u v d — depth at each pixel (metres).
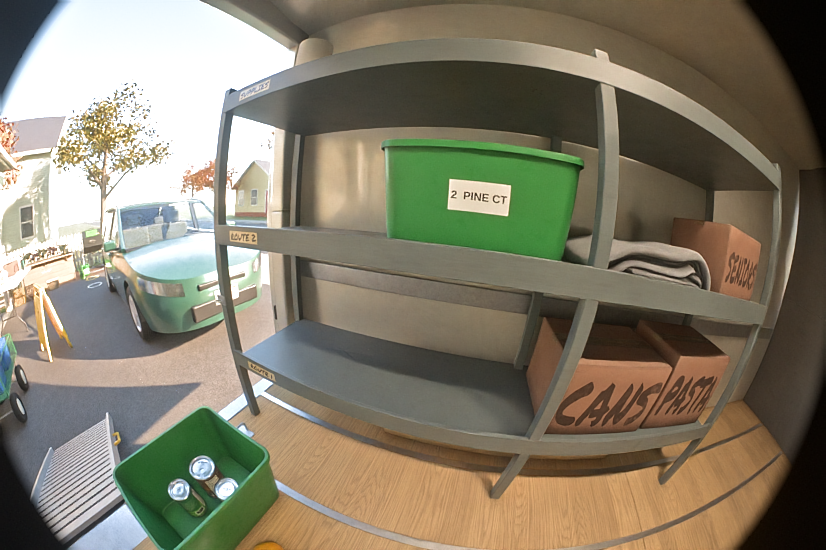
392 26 0.624
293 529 0.371
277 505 0.432
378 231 0.896
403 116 0.632
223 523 0.247
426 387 0.674
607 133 0.273
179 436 0.399
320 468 0.599
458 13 0.544
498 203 0.409
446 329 0.901
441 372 0.748
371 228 0.901
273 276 0.971
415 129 0.750
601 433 0.425
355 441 0.732
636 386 0.377
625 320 0.660
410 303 0.921
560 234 0.389
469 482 0.579
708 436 0.350
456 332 0.891
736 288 0.228
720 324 0.464
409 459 0.675
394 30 0.630
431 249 0.407
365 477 0.592
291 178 0.895
